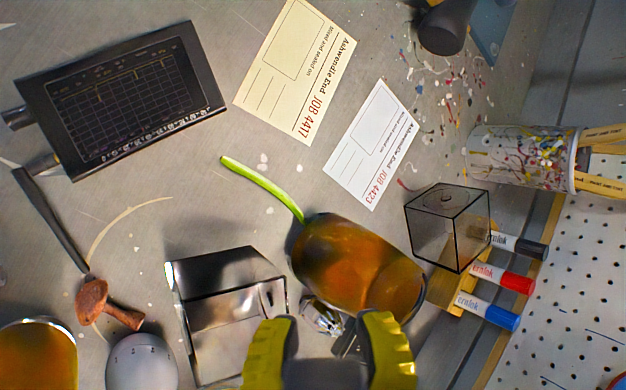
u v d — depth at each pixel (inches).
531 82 20.71
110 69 6.89
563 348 12.43
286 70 10.55
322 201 12.39
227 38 9.31
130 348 7.95
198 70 8.04
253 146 10.51
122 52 6.89
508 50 18.40
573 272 13.63
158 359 7.98
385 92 13.08
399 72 13.39
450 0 12.07
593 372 11.16
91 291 7.73
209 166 9.83
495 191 19.57
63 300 7.94
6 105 6.50
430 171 15.61
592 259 13.89
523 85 20.20
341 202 12.90
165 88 7.75
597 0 19.89
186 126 8.21
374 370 4.84
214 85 8.37
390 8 12.52
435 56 14.51
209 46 9.07
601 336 11.53
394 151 13.93
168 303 9.79
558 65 19.37
